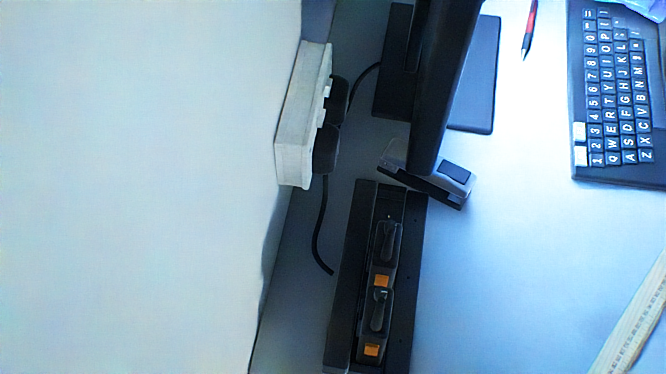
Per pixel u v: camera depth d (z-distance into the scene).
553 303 0.837
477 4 0.581
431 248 0.869
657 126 0.954
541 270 0.858
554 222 0.893
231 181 0.538
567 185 0.923
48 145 0.241
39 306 0.255
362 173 0.923
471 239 0.877
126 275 0.339
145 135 0.332
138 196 0.336
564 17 1.077
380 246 0.733
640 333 0.819
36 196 0.239
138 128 0.322
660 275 0.857
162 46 0.337
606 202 0.911
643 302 0.838
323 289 0.836
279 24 0.637
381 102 0.970
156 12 0.322
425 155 0.779
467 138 0.957
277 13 0.619
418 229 0.835
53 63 0.236
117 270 0.326
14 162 0.222
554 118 0.979
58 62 0.239
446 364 0.795
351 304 0.775
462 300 0.835
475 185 0.918
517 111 0.983
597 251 0.874
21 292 0.241
